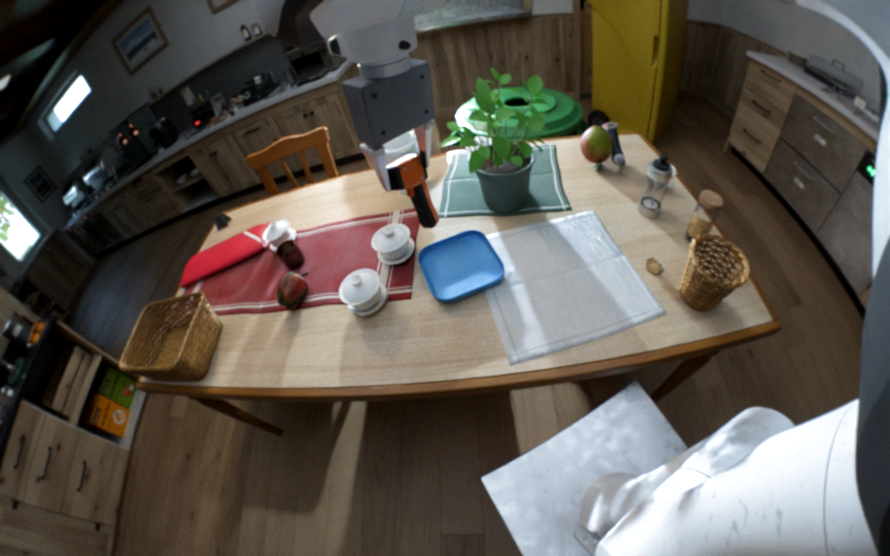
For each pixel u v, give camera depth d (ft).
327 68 7.163
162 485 3.944
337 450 4.097
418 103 1.282
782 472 0.317
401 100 1.212
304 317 2.463
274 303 2.632
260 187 9.612
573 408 3.859
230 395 2.139
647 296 1.963
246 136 7.898
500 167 2.462
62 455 2.639
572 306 2.052
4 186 5.902
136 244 10.538
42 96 5.654
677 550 0.477
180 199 9.654
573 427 1.882
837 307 3.310
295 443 4.246
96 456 3.316
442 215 2.873
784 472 0.312
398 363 2.058
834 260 3.547
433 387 1.912
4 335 2.446
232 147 8.109
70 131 7.571
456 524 3.257
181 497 3.793
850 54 2.410
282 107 7.345
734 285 1.430
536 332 1.995
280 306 2.593
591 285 2.117
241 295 2.803
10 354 2.695
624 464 1.651
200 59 7.283
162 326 2.659
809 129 3.473
